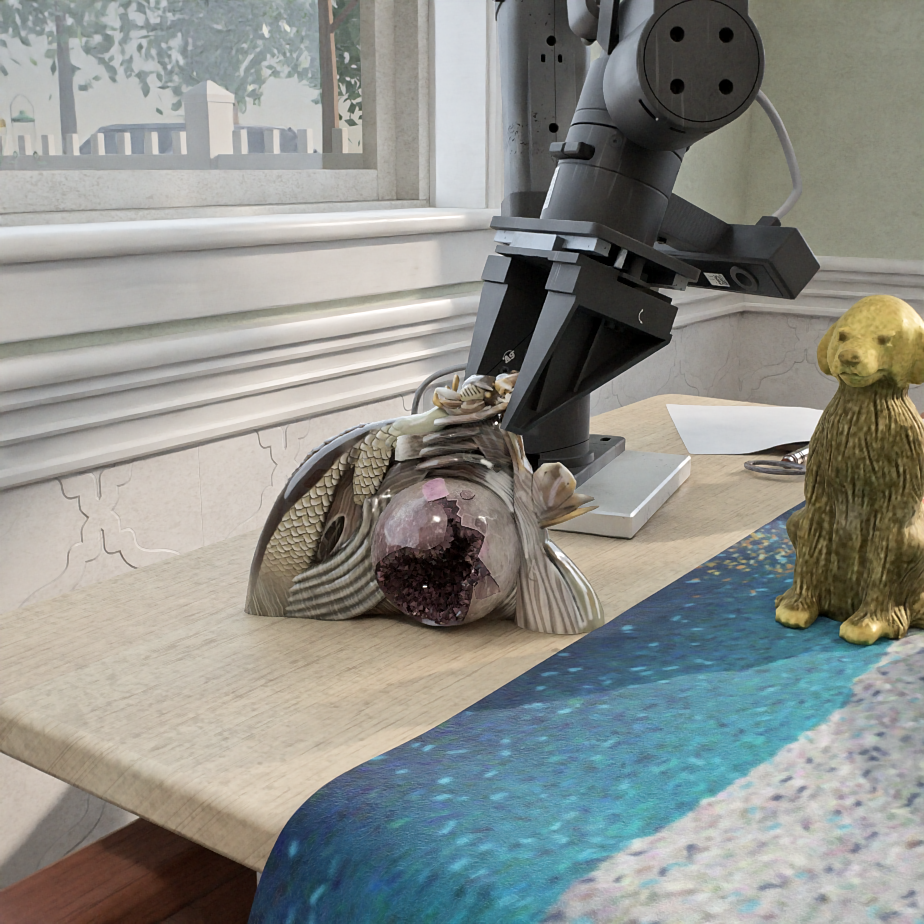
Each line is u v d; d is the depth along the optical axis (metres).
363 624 0.650
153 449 1.202
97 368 1.116
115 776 0.509
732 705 0.545
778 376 2.391
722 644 0.615
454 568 0.654
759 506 0.876
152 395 1.199
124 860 0.547
